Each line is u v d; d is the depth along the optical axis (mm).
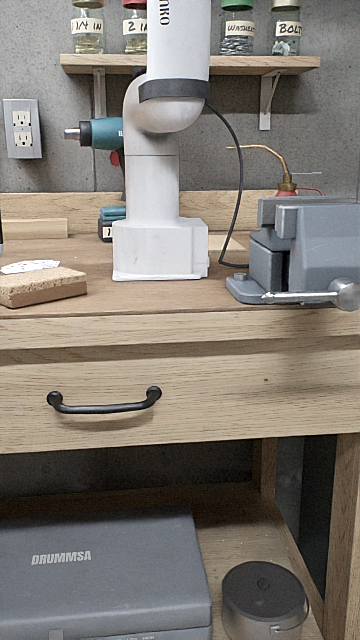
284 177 1158
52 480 1476
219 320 703
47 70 1204
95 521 1172
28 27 1178
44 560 1064
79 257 1012
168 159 819
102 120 1111
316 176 1330
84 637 952
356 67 1272
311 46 1249
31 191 1269
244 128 1282
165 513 1196
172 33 681
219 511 1380
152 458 1491
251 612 988
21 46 1186
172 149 821
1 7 1163
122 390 749
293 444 1526
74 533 1137
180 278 837
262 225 675
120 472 1492
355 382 784
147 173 816
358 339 767
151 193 824
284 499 1572
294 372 770
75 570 1039
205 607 963
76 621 941
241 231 1305
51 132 1239
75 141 1250
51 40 1189
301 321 716
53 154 1252
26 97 1214
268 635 980
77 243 1157
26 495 1480
